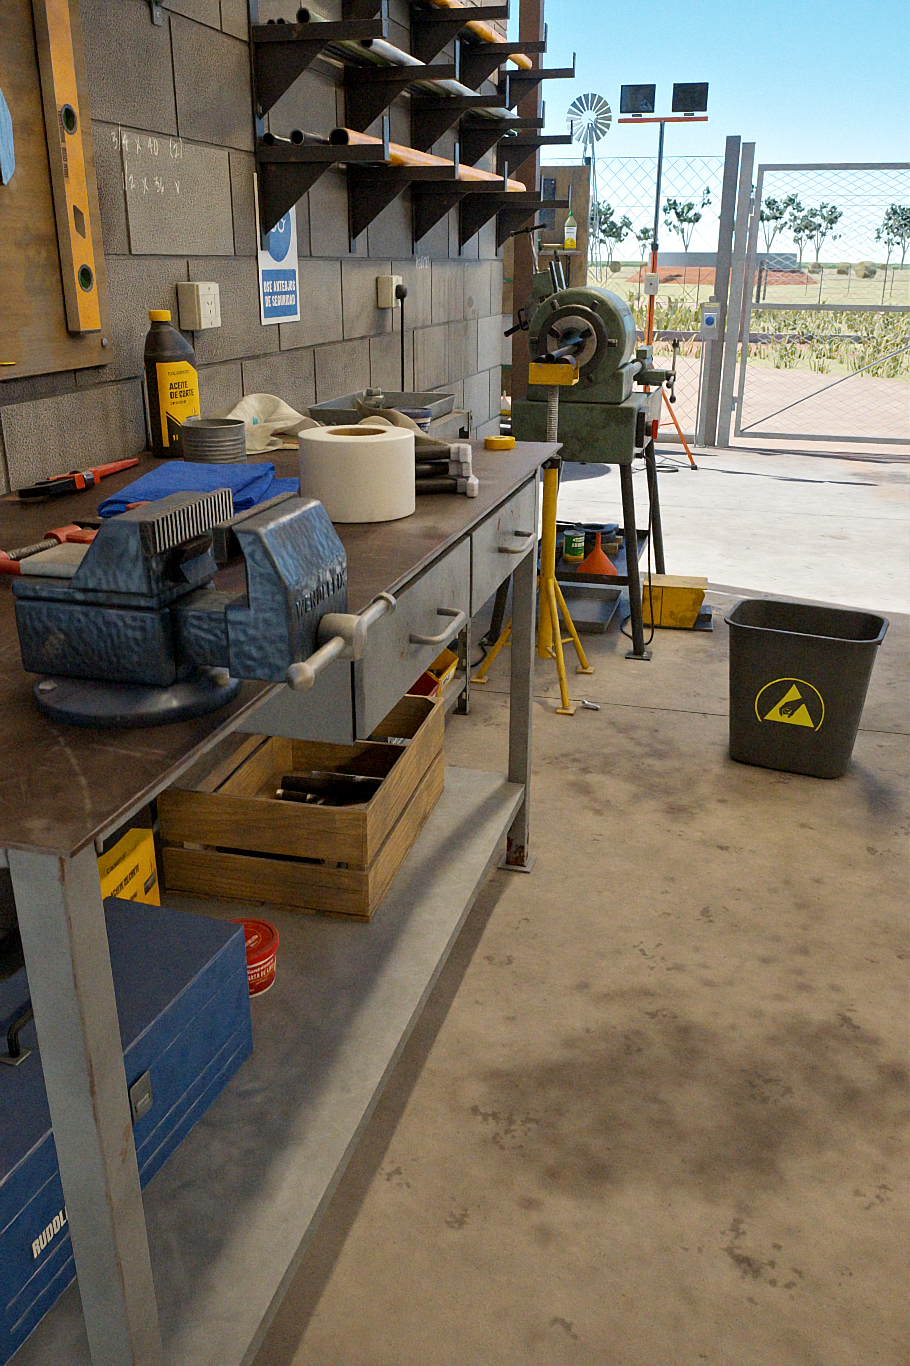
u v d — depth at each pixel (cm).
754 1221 147.6
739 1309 135.0
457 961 202.6
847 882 228.9
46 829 66.0
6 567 115.8
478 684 335.3
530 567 210.0
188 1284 115.0
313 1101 140.4
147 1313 86.2
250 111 223.5
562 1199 151.0
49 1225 109.9
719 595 426.1
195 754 77.5
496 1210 149.2
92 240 173.3
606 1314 134.4
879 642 257.9
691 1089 171.3
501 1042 181.6
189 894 185.0
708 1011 189.2
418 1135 162.1
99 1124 76.6
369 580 117.9
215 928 141.4
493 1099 169.1
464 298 390.8
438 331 363.8
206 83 205.7
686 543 504.7
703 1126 163.9
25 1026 123.0
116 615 80.4
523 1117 165.6
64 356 169.5
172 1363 106.6
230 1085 143.1
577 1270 140.3
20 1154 105.3
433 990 194.5
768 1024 186.0
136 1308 84.3
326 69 257.3
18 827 66.3
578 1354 129.4
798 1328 132.6
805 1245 143.9
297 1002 159.2
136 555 77.0
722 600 419.8
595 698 325.0
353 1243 144.0
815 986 195.9
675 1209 149.4
